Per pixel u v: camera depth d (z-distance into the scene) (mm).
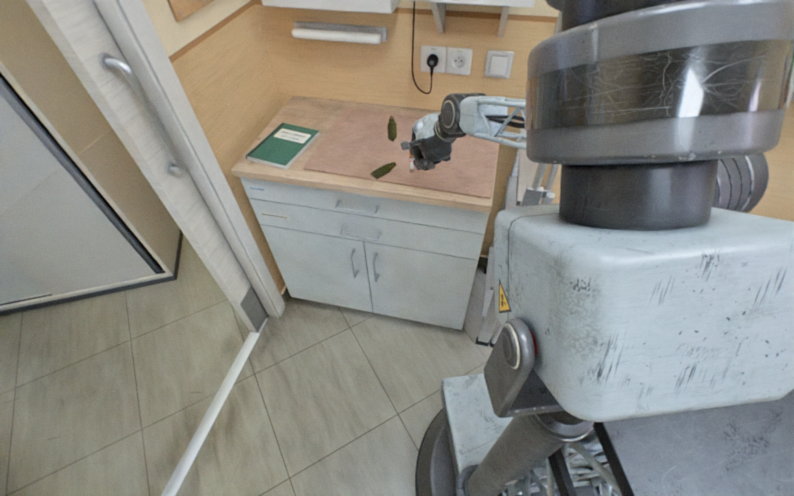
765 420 381
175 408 1545
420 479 1156
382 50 1264
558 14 1040
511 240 251
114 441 1468
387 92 1373
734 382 192
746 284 176
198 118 1089
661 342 181
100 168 1504
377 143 1240
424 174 1131
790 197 1322
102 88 855
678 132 163
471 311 1813
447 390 877
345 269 1488
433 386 1583
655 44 157
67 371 1658
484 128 717
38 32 1313
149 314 1838
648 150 169
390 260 1375
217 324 1795
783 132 1170
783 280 177
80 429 1500
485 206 1049
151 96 958
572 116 184
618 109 169
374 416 1509
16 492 1364
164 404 1557
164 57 928
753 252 173
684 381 189
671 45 155
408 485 1354
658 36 156
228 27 1146
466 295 1431
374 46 1260
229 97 1205
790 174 1262
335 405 1540
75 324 1810
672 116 161
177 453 1436
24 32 1244
